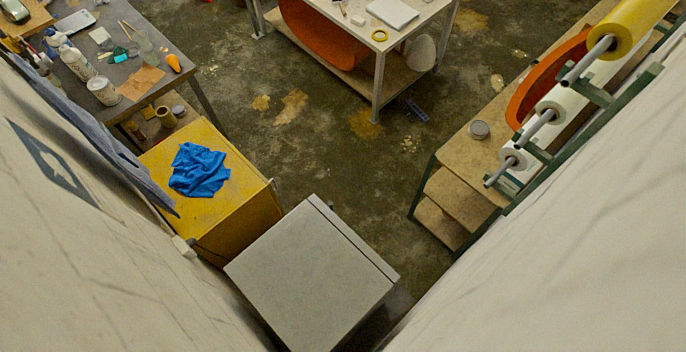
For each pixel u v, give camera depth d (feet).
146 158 5.725
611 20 2.981
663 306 0.385
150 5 12.249
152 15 12.025
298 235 4.695
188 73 7.109
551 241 1.126
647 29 3.036
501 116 6.464
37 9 5.120
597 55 2.906
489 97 10.403
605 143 1.928
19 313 1.115
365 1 8.259
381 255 8.340
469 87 10.573
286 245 4.636
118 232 2.743
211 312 3.371
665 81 1.850
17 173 1.940
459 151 6.139
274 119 10.089
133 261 2.512
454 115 10.122
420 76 10.218
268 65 10.998
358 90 9.826
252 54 11.207
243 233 6.014
